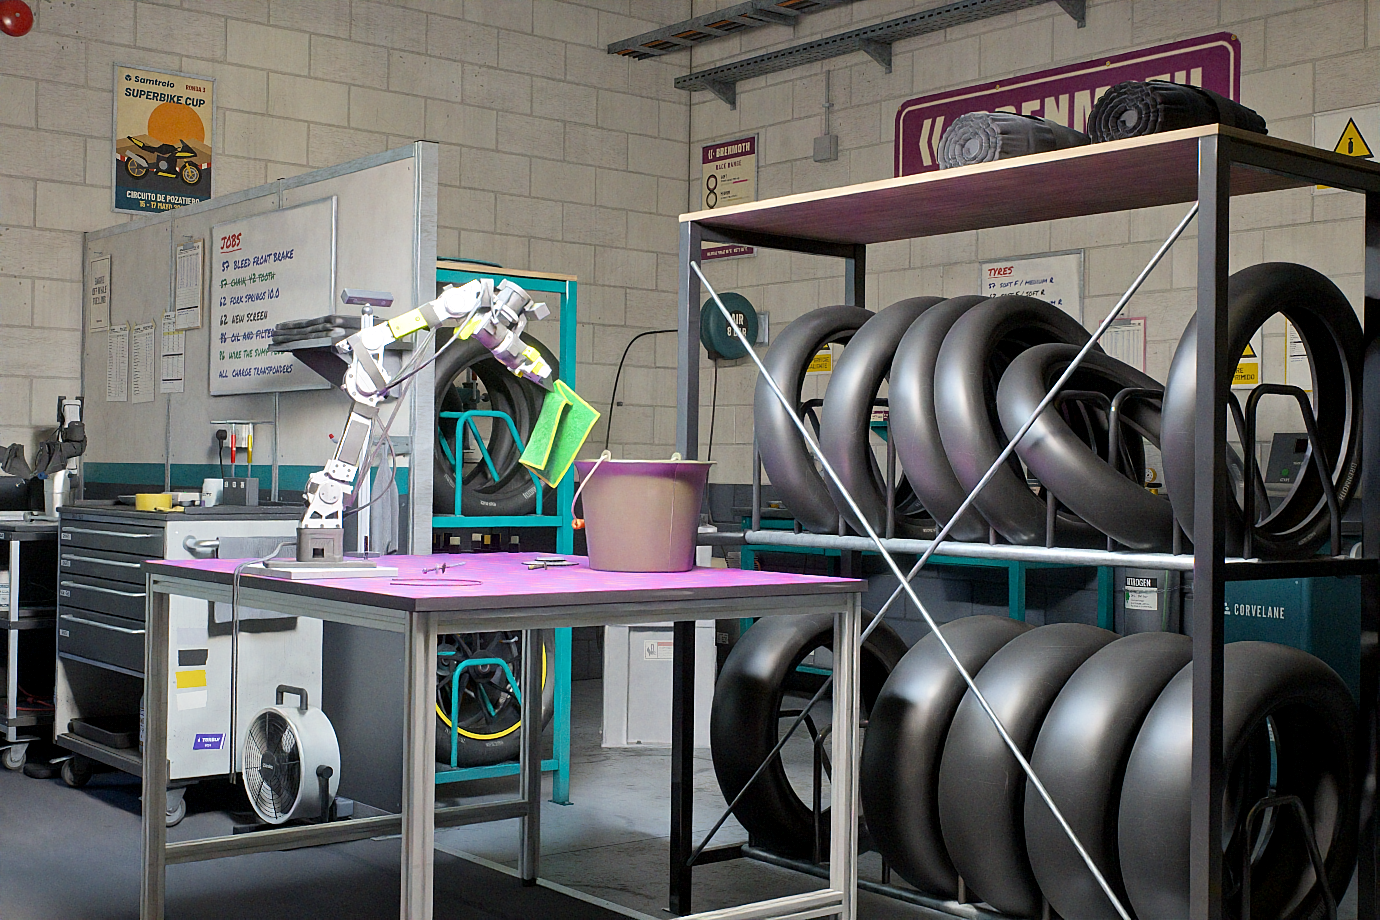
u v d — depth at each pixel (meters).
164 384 6.320
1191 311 6.625
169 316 6.295
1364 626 3.327
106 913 4.006
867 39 7.799
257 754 4.933
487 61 8.237
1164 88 3.300
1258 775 3.546
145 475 6.456
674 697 4.091
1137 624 6.520
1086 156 3.191
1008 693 3.438
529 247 8.398
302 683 5.168
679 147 8.993
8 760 5.833
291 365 5.488
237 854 3.831
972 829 3.426
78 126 6.990
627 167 8.779
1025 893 3.457
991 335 3.587
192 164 7.292
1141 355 6.791
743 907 3.291
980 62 7.485
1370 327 3.329
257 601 3.294
